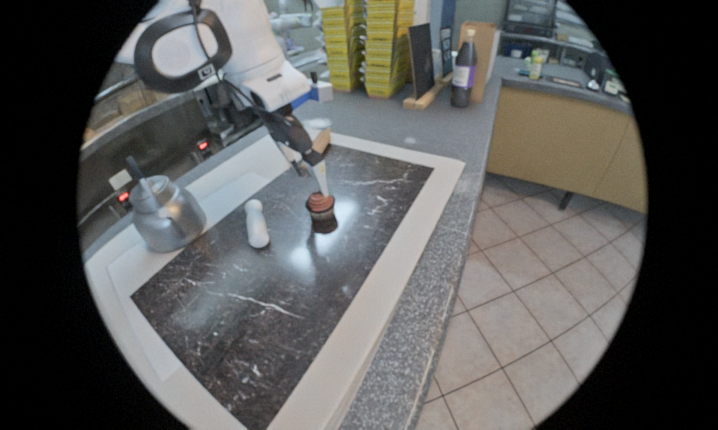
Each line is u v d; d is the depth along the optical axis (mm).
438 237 494
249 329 365
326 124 943
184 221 478
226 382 306
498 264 1422
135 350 330
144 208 432
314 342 348
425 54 1009
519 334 1110
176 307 393
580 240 1494
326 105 1103
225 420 269
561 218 1655
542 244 1501
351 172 671
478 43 913
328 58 1140
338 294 404
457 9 3432
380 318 372
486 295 1283
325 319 374
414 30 889
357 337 351
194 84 268
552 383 916
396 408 286
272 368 321
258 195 618
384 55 995
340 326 365
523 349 1054
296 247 485
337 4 1092
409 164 684
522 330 1122
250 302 400
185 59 242
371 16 934
